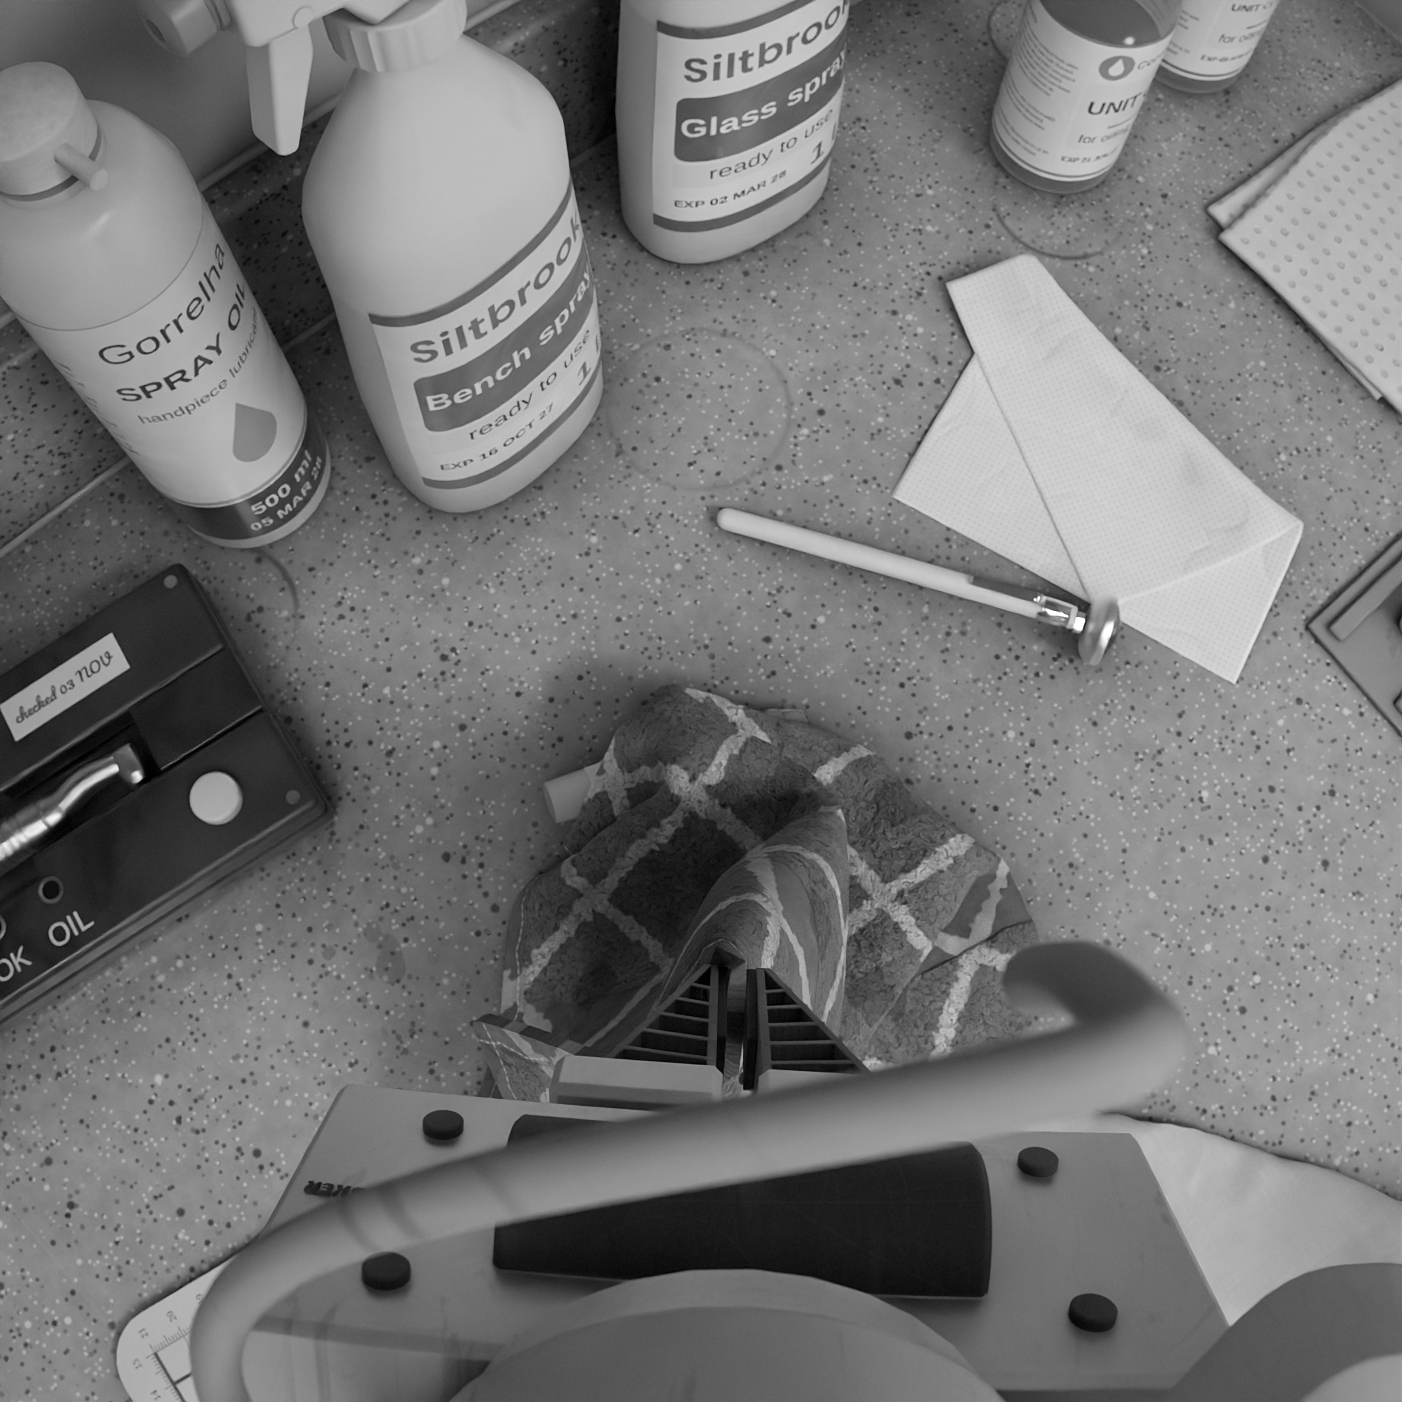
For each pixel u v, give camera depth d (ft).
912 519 1.692
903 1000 1.468
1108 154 1.759
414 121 1.079
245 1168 1.455
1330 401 1.761
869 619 1.654
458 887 1.552
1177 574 1.672
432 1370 0.473
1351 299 1.780
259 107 0.983
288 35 0.919
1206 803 1.599
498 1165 0.236
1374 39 1.961
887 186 1.836
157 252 1.113
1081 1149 0.635
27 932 1.425
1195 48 1.805
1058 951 0.241
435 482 1.577
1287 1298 0.393
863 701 1.625
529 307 1.360
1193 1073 1.509
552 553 1.669
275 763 1.487
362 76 1.044
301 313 1.707
